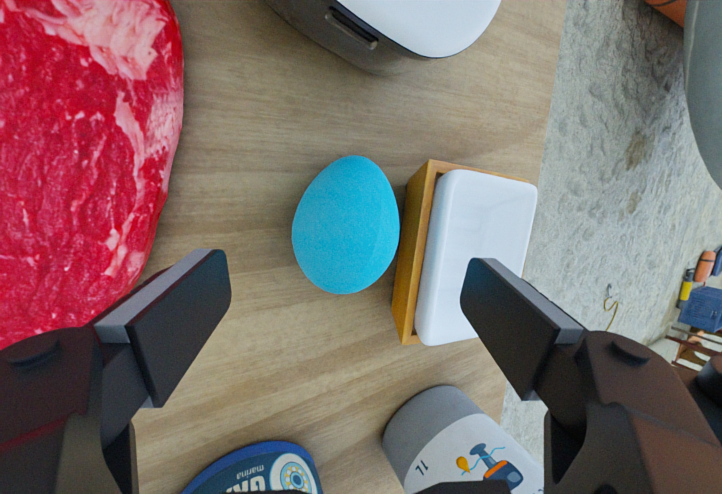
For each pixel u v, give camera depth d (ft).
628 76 5.303
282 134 0.484
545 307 0.194
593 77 4.816
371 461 0.772
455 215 0.609
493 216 0.648
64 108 0.317
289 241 0.531
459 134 0.661
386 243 0.406
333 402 0.665
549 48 0.735
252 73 0.444
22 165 0.315
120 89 0.338
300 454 0.610
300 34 0.463
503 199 0.612
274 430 0.607
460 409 0.727
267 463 0.543
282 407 0.604
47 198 0.331
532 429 6.763
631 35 5.055
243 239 0.492
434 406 0.737
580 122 4.929
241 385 0.550
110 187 0.355
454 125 0.649
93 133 0.335
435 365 0.807
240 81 0.439
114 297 0.386
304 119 0.495
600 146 5.392
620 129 5.589
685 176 7.660
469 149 0.686
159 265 0.443
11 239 0.325
